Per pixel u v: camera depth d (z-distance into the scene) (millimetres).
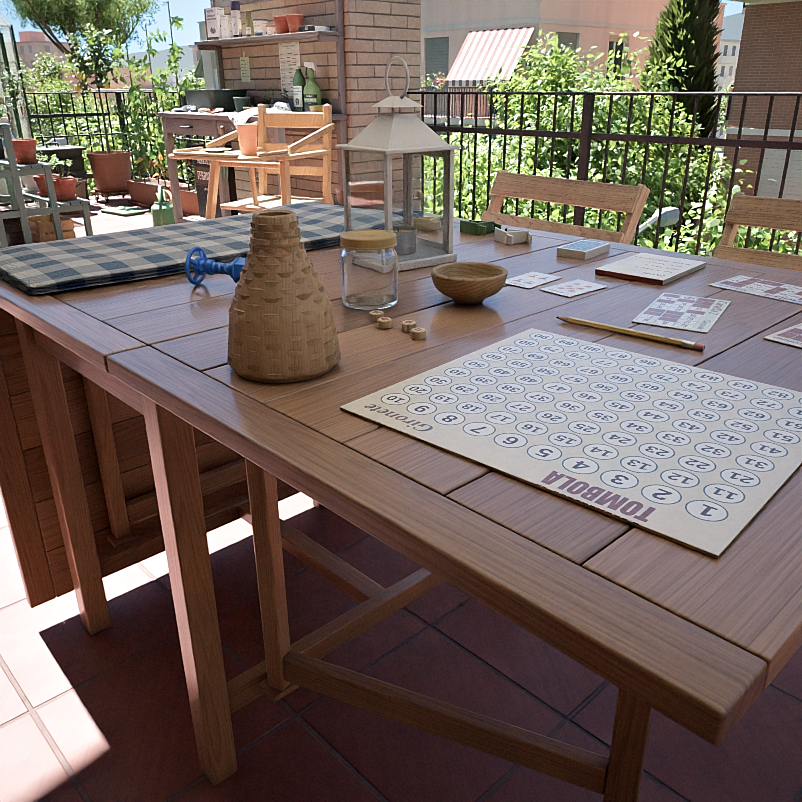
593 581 422
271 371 696
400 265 1114
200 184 4999
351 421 625
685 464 544
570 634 390
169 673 1379
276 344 688
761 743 1222
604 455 558
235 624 1503
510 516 487
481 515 491
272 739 1238
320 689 1100
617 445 573
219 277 1097
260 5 4531
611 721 1266
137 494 1569
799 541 458
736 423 608
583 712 1285
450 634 1470
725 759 1193
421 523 479
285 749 1219
